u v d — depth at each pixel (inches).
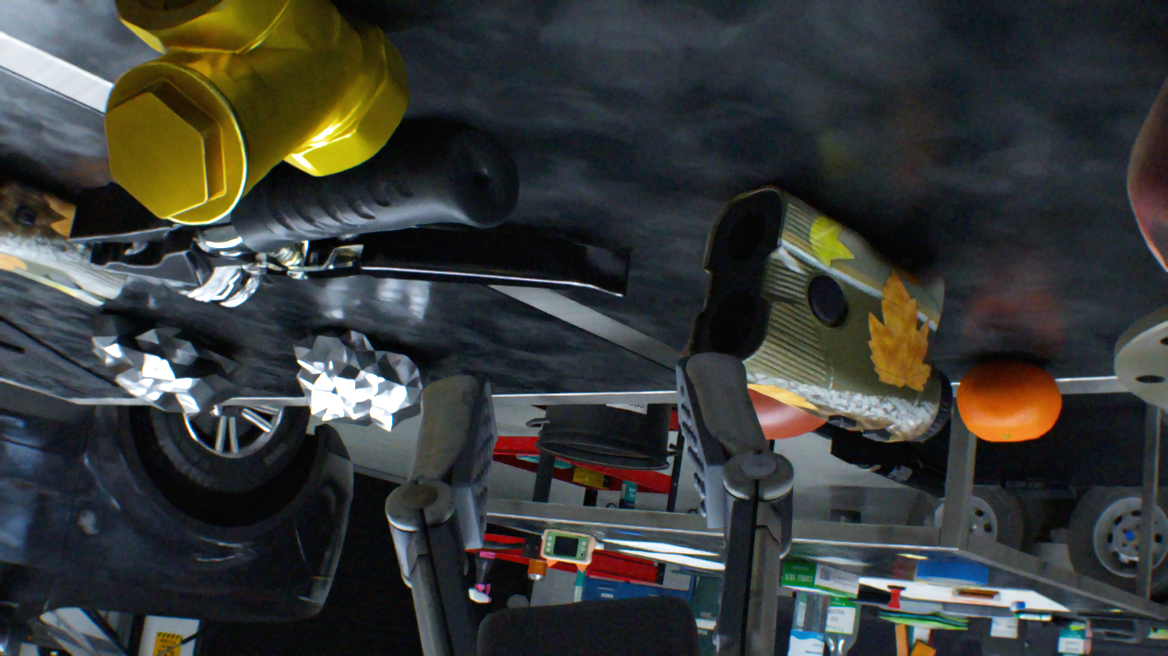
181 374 29.90
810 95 11.58
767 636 5.72
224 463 163.92
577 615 4.21
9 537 136.08
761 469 6.79
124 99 8.82
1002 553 59.31
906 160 12.66
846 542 59.17
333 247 18.60
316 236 15.34
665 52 11.24
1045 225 13.66
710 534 66.38
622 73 11.86
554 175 15.04
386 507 6.83
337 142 10.88
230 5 8.59
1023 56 9.94
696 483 7.46
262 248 15.88
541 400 31.66
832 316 13.86
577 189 15.41
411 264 17.18
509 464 163.97
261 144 9.11
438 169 13.46
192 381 29.90
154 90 8.50
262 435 170.97
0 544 134.98
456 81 12.69
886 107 11.50
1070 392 21.36
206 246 16.21
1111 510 182.55
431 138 13.93
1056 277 15.36
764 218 13.97
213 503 176.12
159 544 153.37
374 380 26.65
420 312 23.89
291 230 15.25
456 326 24.58
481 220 13.83
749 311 13.98
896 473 129.24
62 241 19.20
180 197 8.95
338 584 388.50
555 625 4.17
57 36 12.90
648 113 12.71
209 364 30.74
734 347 14.01
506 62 12.04
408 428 276.14
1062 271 15.09
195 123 8.56
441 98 13.21
